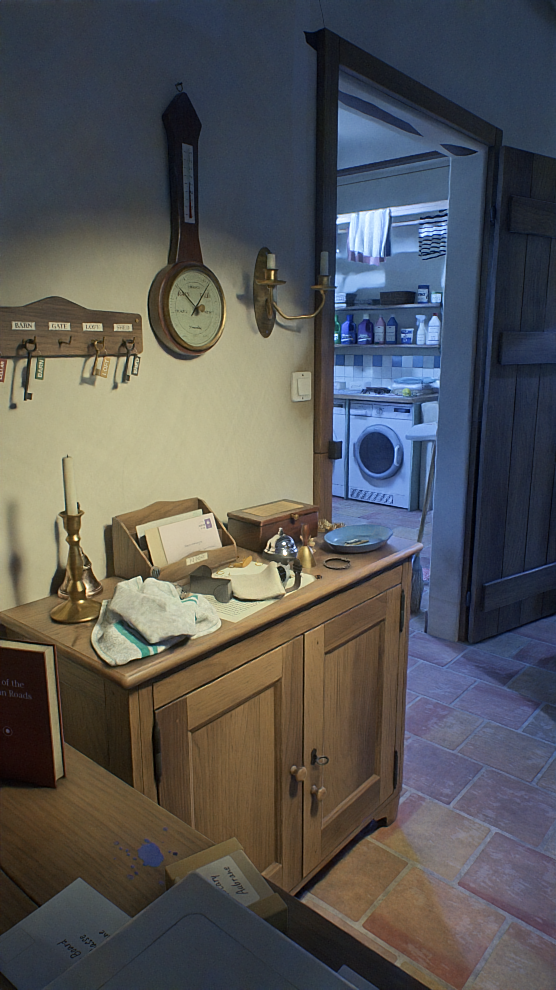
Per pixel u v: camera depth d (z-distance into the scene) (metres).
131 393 1.484
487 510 2.883
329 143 1.829
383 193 5.699
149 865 0.757
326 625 1.480
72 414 1.379
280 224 1.771
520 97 2.749
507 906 1.618
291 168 1.772
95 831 0.811
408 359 5.802
